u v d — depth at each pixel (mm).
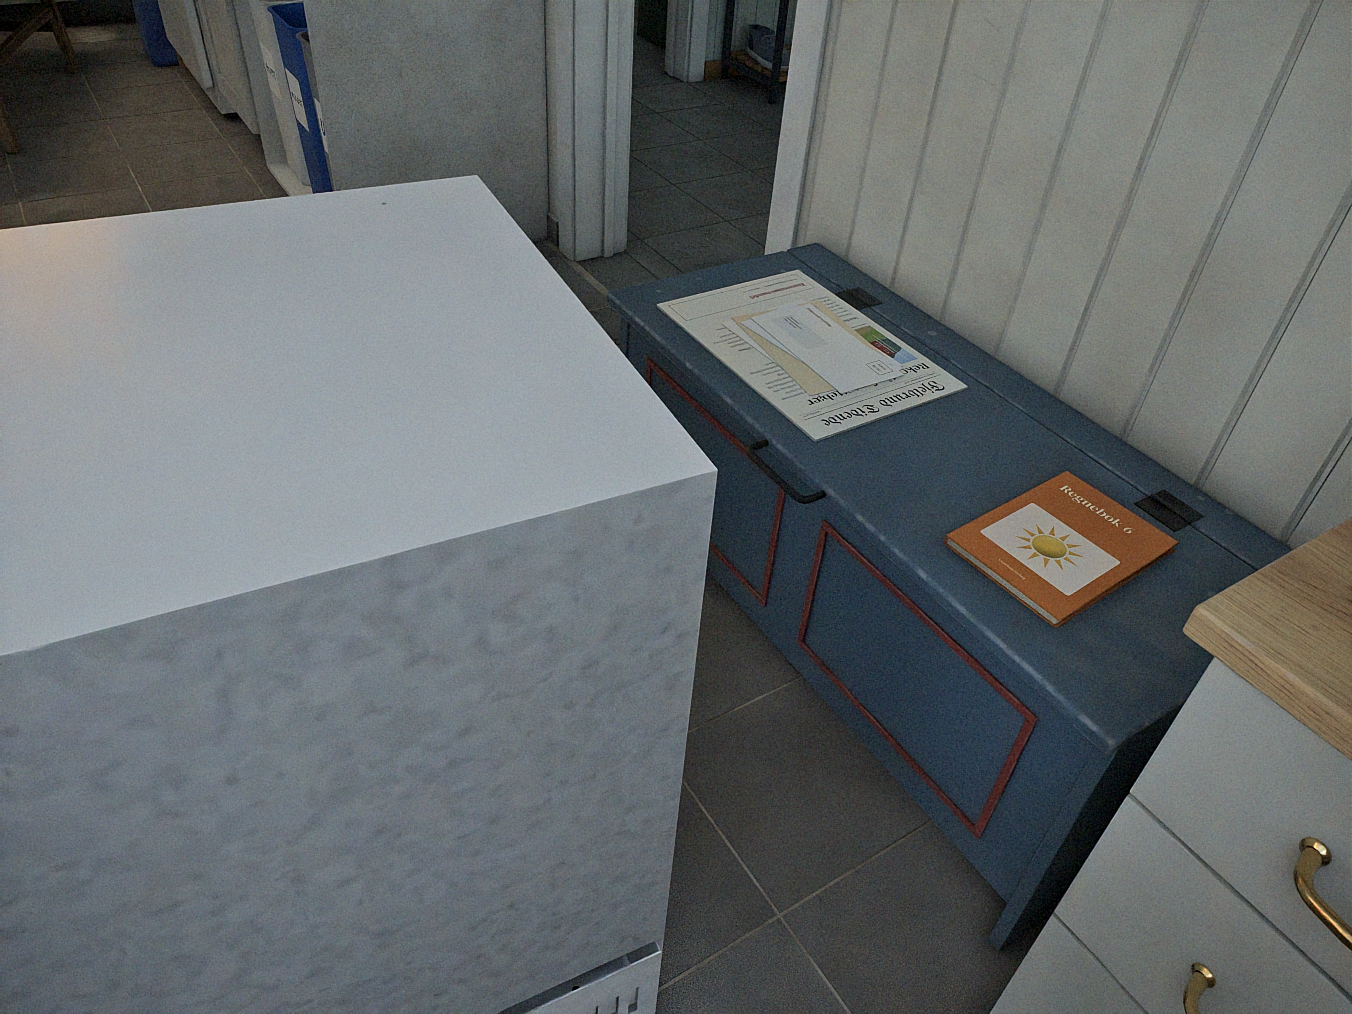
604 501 584
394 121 2304
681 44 3832
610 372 690
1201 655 1021
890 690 1266
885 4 1449
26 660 471
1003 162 1356
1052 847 1084
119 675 501
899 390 1371
